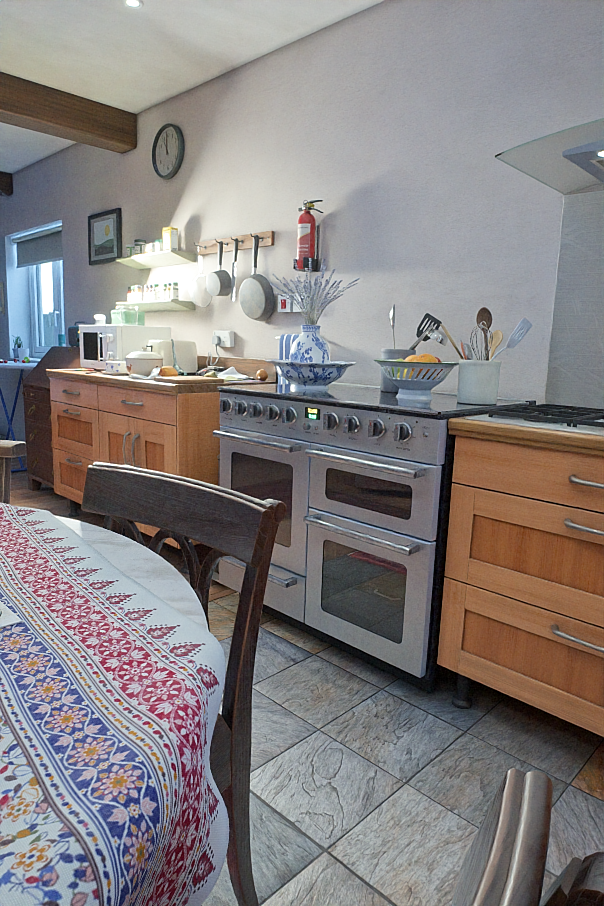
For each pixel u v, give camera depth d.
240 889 1.071
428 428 1.700
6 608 0.767
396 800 1.464
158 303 3.480
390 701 1.884
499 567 1.644
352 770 1.567
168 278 3.644
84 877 0.381
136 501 1.140
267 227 2.997
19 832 0.417
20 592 0.822
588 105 1.904
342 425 1.925
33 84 3.248
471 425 1.635
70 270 4.538
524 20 2.012
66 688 0.600
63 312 5.188
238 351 3.256
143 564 0.945
